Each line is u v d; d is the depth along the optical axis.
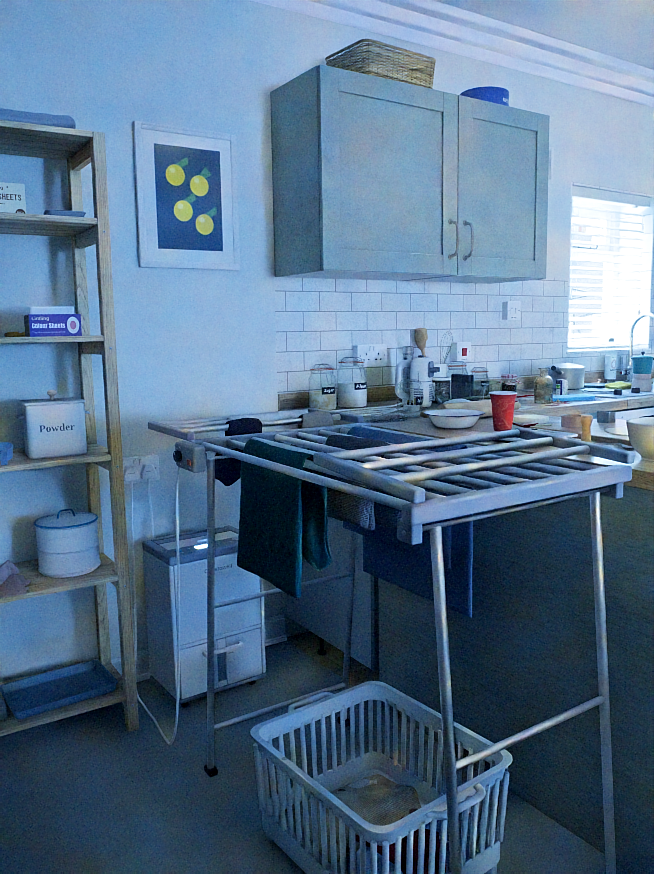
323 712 1.815
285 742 2.145
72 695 2.137
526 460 1.323
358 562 2.390
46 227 2.039
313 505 1.573
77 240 2.196
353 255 2.464
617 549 1.556
